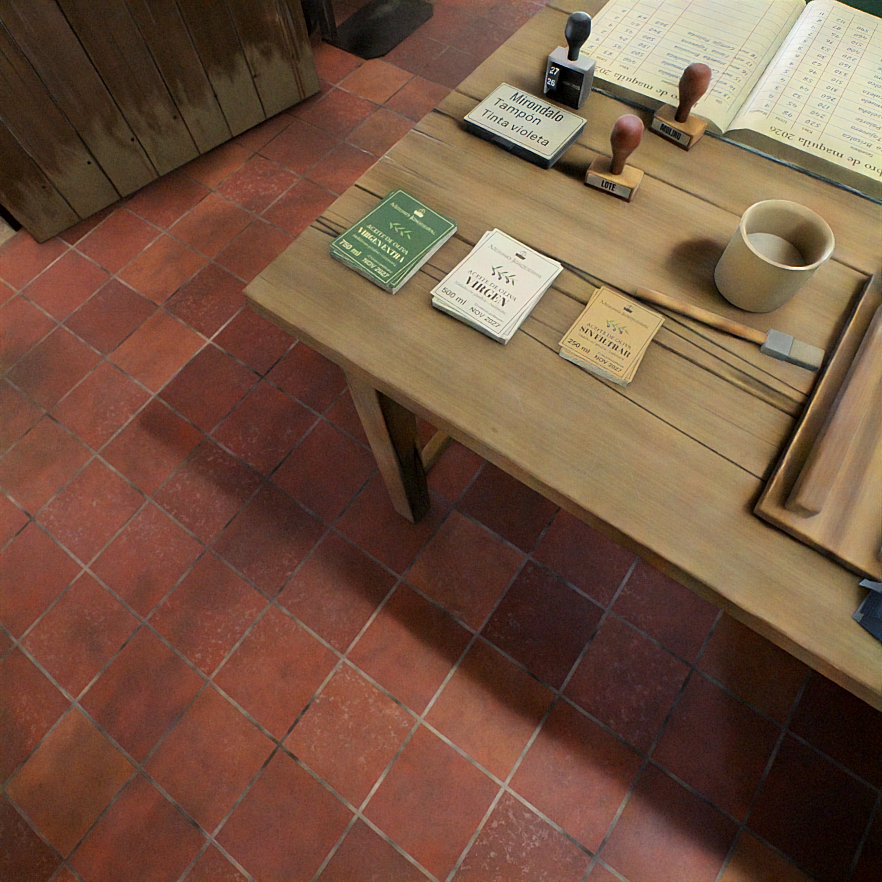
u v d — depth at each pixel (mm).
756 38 630
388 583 1176
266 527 1232
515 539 1206
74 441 1330
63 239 1597
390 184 569
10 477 1297
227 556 1208
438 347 487
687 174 564
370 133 1737
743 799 999
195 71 1514
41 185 1465
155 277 1528
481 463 1279
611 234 534
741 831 979
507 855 976
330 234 543
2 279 1544
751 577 401
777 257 475
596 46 630
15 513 1260
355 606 1158
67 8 1228
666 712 1061
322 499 1254
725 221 537
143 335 1450
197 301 1489
